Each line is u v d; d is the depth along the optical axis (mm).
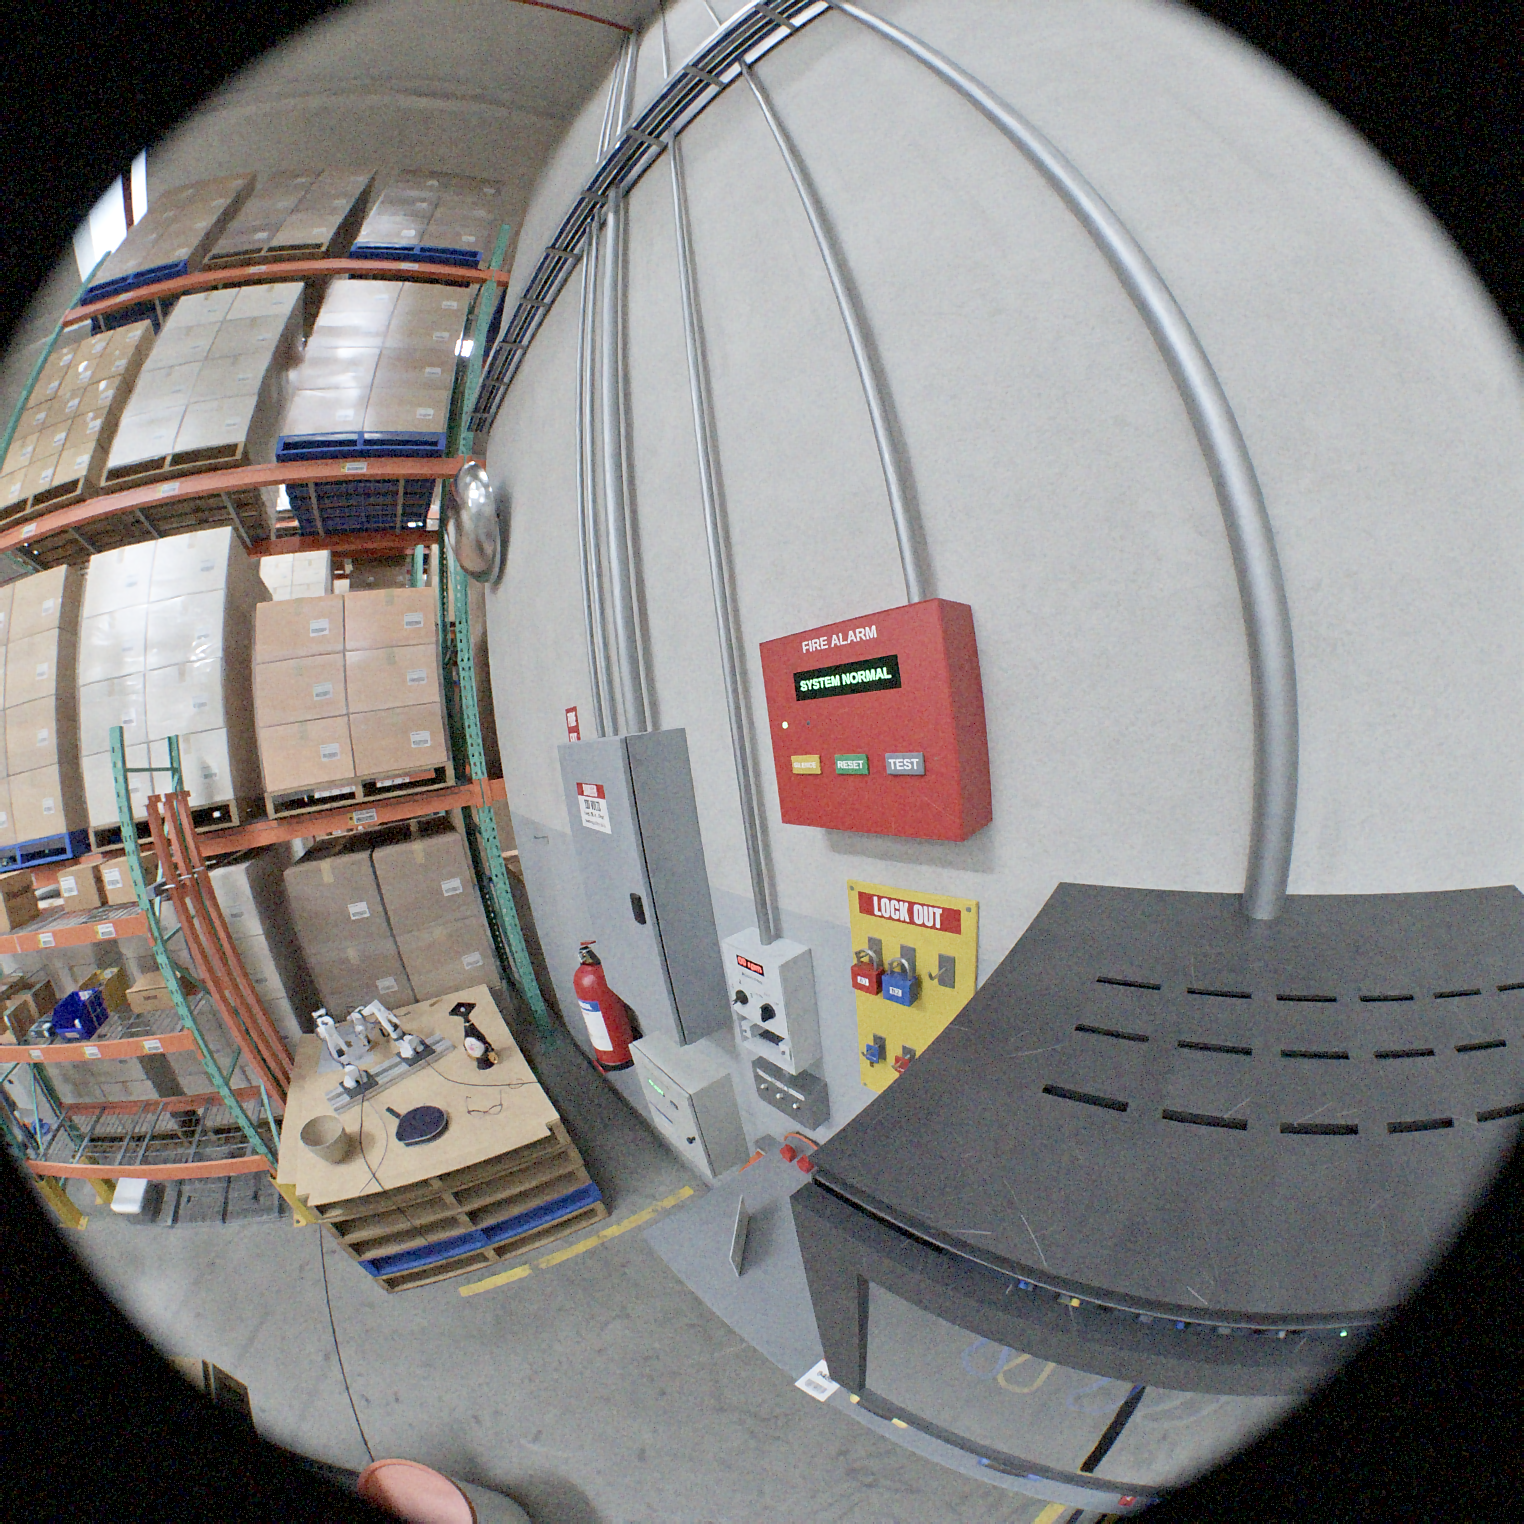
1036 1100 184
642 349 888
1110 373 304
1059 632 417
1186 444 274
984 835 511
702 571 824
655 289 824
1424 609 123
